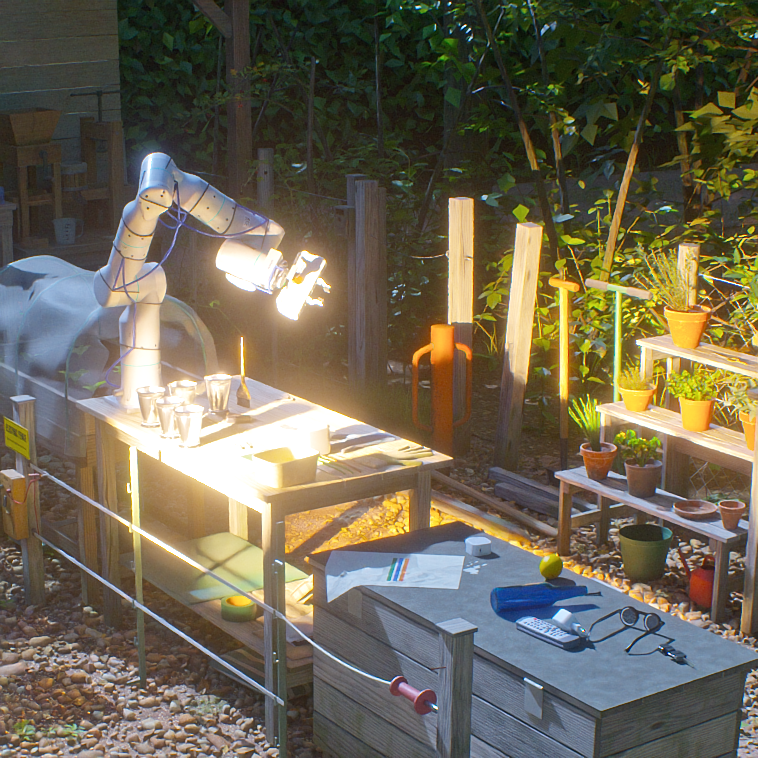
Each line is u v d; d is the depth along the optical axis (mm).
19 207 9118
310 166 8332
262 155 8511
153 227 4919
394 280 8290
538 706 3622
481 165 9592
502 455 6990
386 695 4165
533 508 6507
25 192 9083
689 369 6152
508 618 3934
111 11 9533
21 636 5479
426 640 3969
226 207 4929
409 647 4038
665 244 8853
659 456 6804
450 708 3610
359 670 4258
